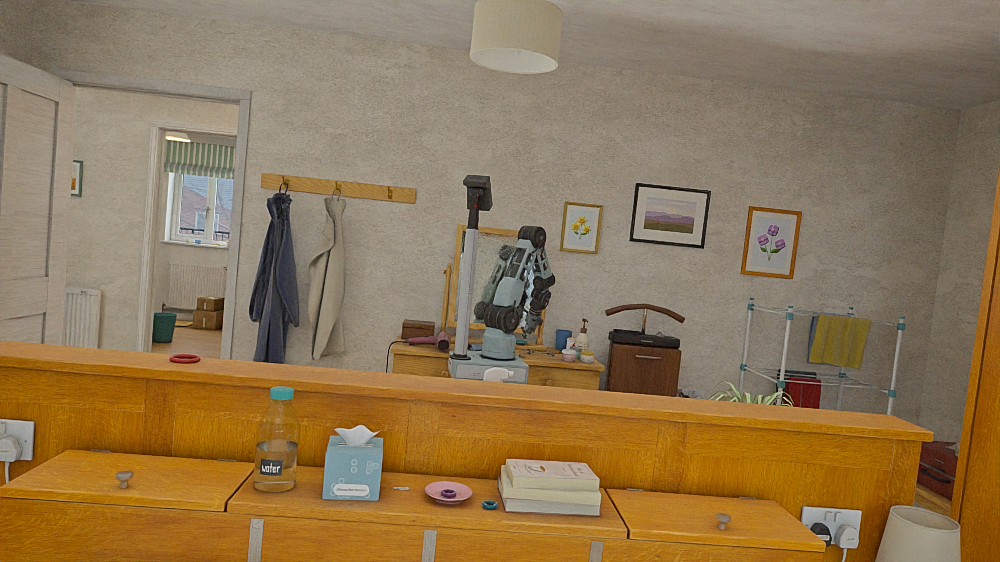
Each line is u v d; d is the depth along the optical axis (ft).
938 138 12.239
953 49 9.177
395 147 11.574
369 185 11.533
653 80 11.809
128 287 16.493
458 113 11.611
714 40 9.787
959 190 12.084
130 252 16.442
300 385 4.839
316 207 11.546
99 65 11.152
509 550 4.261
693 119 11.903
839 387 12.308
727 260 12.112
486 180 8.756
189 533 4.114
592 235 11.876
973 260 11.602
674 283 12.071
